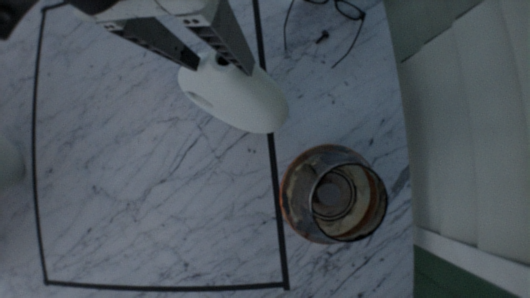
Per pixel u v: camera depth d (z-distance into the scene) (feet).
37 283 1.713
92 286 1.717
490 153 1.200
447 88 1.526
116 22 0.606
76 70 1.818
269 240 1.750
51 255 1.729
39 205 1.753
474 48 1.228
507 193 1.095
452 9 2.510
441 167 1.646
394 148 1.790
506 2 0.945
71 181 1.766
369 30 1.843
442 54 1.527
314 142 1.790
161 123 1.795
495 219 1.168
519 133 1.014
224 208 1.762
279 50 1.829
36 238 1.736
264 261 1.741
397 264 1.740
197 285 1.727
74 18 1.846
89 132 1.789
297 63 1.823
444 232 1.619
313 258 1.743
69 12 1.850
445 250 1.591
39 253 1.729
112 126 1.792
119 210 1.756
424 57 1.712
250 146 1.787
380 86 1.816
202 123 1.795
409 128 2.041
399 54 3.895
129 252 1.738
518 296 0.989
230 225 1.755
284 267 1.738
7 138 1.784
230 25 0.624
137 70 1.818
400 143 1.792
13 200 1.753
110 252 1.737
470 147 1.376
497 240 1.147
